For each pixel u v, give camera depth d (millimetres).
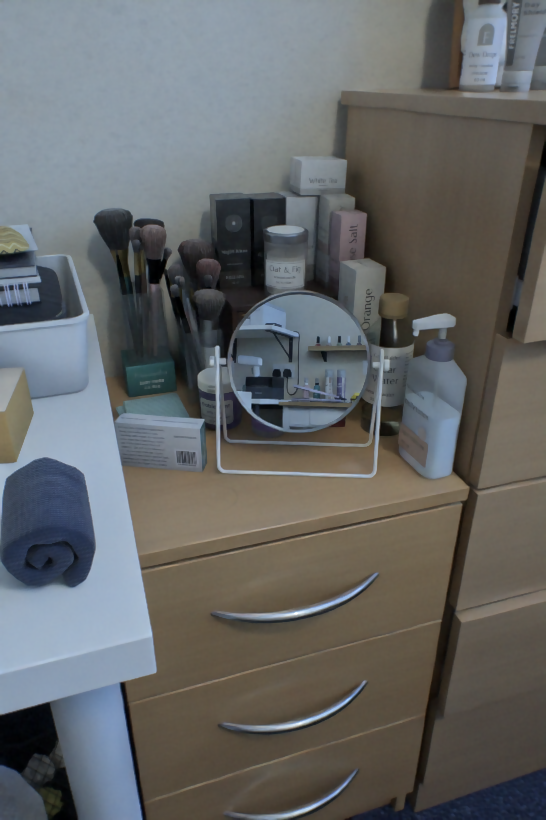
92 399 642
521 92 665
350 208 816
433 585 740
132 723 690
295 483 683
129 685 662
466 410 682
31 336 601
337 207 811
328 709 748
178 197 859
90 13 736
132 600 397
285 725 730
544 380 641
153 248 780
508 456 678
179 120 816
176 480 689
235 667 700
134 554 435
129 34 757
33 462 440
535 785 1036
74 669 366
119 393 877
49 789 985
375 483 683
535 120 515
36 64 743
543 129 533
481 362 643
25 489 415
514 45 662
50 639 370
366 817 990
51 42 738
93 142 797
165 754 732
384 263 814
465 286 651
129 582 411
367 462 720
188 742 735
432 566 723
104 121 790
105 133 797
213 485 680
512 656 832
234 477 694
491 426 649
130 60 769
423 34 860
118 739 489
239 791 812
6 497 420
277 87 833
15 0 711
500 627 793
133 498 660
